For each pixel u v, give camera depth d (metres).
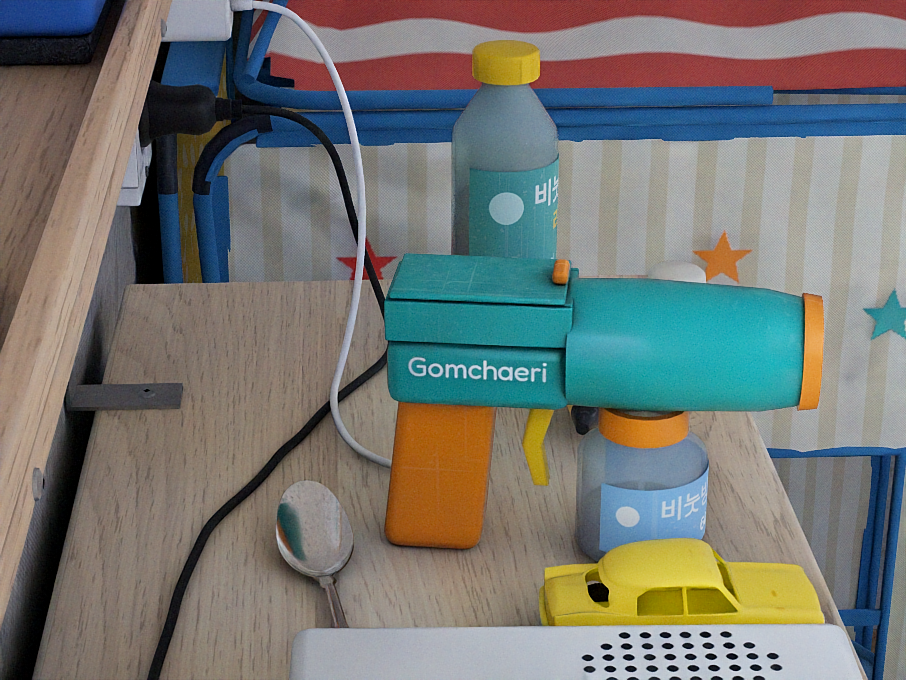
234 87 1.932
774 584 0.743
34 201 0.467
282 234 1.241
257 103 1.972
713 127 1.230
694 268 1.072
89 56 0.568
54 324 0.379
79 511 0.841
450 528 0.805
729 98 1.217
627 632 0.679
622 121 1.220
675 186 1.246
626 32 1.264
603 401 0.769
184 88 0.933
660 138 1.231
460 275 0.774
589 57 1.249
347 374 0.965
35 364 0.358
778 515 0.840
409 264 0.785
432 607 0.772
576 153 1.231
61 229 0.417
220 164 1.219
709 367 0.753
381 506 0.845
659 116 1.221
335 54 1.246
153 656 0.741
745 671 0.658
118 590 0.783
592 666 0.660
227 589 0.784
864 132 1.237
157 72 1.442
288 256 1.248
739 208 1.254
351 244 1.252
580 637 0.676
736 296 0.761
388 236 1.247
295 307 1.040
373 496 0.853
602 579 0.733
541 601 0.752
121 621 0.762
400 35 1.254
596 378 0.760
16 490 0.331
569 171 1.235
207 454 0.888
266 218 1.237
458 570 0.798
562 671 0.657
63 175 0.484
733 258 1.262
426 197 1.239
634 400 0.765
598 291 0.765
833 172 1.247
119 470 0.874
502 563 0.803
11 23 0.560
